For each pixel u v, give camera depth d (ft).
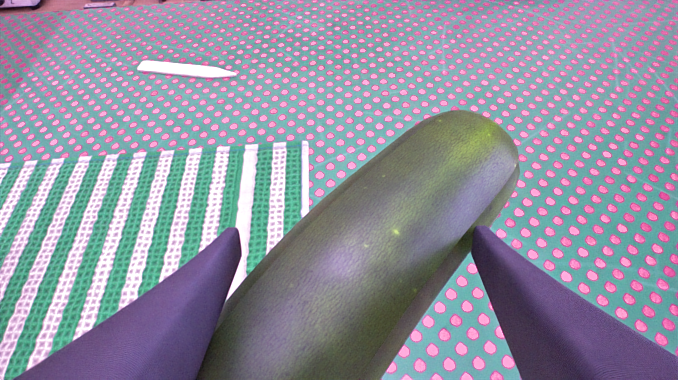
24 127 1.730
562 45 1.900
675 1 2.090
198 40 2.055
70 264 1.314
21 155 1.631
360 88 1.777
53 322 1.199
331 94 1.762
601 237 1.296
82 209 1.444
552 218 1.346
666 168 1.447
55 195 1.488
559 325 0.224
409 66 1.853
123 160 1.576
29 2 3.008
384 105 1.706
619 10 2.057
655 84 1.714
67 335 1.174
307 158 1.539
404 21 2.072
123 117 1.737
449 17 2.077
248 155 1.562
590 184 1.420
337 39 2.003
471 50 1.905
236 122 1.685
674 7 2.057
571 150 1.516
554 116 1.625
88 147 1.639
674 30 1.938
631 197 1.380
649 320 1.133
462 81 1.776
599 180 1.429
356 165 1.519
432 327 1.152
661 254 1.250
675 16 2.008
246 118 1.697
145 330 0.224
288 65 1.897
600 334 0.211
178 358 0.244
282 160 1.539
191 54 1.986
